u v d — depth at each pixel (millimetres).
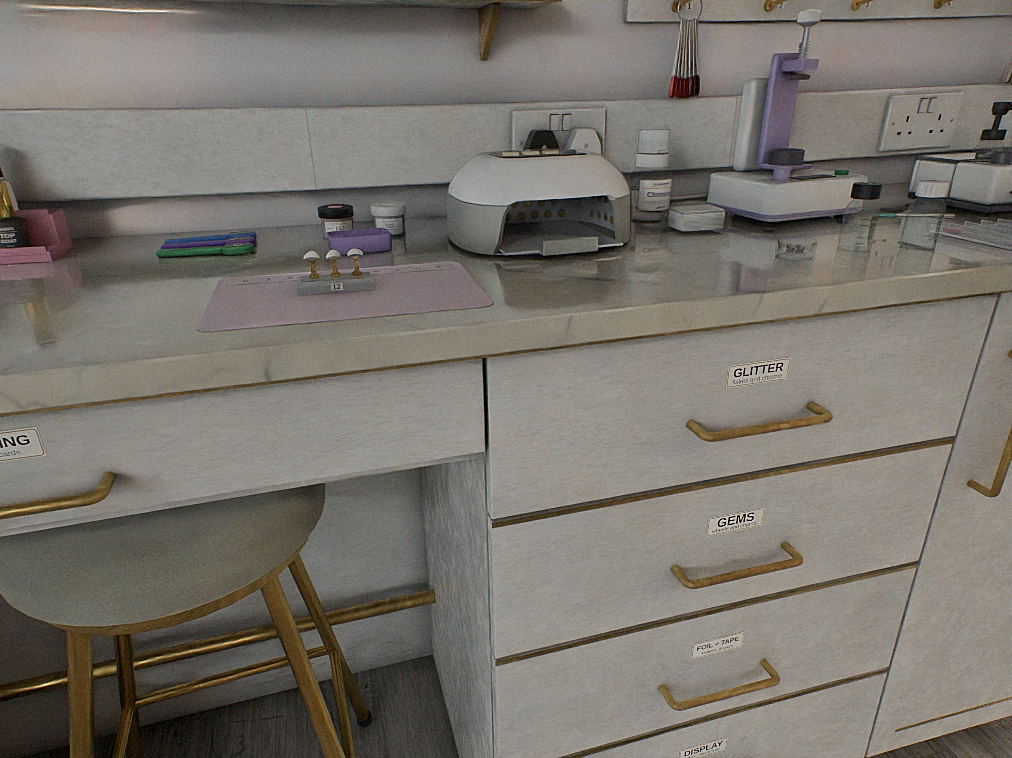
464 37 970
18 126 827
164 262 797
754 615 873
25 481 548
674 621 834
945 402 816
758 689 874
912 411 807
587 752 884
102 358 517
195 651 1139
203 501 617
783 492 800
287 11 898
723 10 1048
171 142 876
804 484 804
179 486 585
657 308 621
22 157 839
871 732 1062
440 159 977
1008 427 865
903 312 742
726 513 787
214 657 1261
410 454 637
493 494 683
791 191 908
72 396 507
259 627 1174
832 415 729
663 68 1069
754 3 1058
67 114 835
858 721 1035
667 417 707
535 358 635
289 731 1254
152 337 558
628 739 900
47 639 1152
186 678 1261
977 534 935
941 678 1052
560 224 930
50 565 633
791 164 963
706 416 722
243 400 571
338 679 1062
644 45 1046
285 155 918
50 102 867
